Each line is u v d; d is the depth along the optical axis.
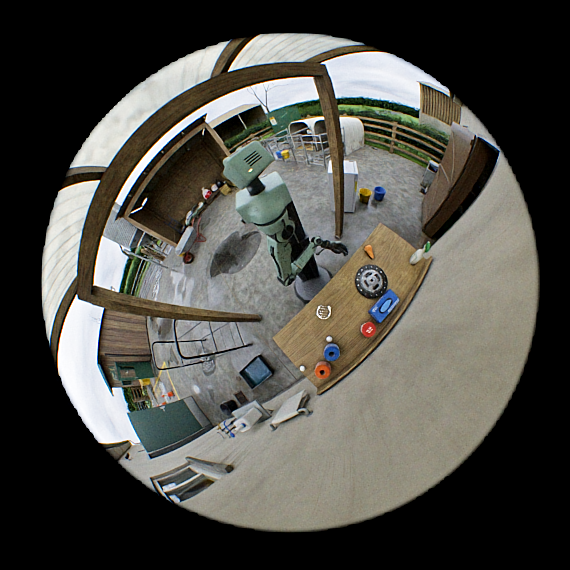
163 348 2.994
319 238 0.815
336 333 0.878
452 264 0.372
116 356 1.556
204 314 1.036
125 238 1.940
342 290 0.949
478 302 0.125
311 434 0.347
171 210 3.648
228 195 3.793
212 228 3.404
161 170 2.014
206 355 1.166
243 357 1.967
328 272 1.665
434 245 0.755
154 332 3.531
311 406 0.638
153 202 2.753
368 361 0.647
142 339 3.370
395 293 0.799
